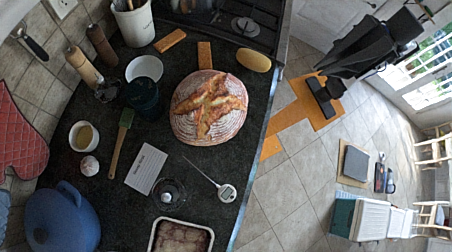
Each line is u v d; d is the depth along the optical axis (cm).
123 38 49.0
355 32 18.6
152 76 49.8
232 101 42.0
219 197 43.1
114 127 44.0
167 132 46.7
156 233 36.2
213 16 57.7
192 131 40.0
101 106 44.7
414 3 77.5
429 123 203.7
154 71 50.4
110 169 39.9
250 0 72.1
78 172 38.2
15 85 21.3
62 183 29.3
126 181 40.6
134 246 36.1
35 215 22.6
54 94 35.3
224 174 46.5
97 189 38.3
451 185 125.0
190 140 41.7
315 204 142.2
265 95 56.1
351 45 20.0
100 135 42.5
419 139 219.8
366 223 105.7
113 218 37.1
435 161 155.7
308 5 150.3
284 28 67.7
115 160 40.9
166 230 36.7
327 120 64.5
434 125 198.9
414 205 172.6
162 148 45.3
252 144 50.4
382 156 177.1
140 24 43.6
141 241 37.0
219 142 44.2
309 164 152.2
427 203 146.5
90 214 32.5
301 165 150.3
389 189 157.6
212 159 47.1
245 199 46.1
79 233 25.8
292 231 131.2
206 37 58.6
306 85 67.2
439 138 167.8
